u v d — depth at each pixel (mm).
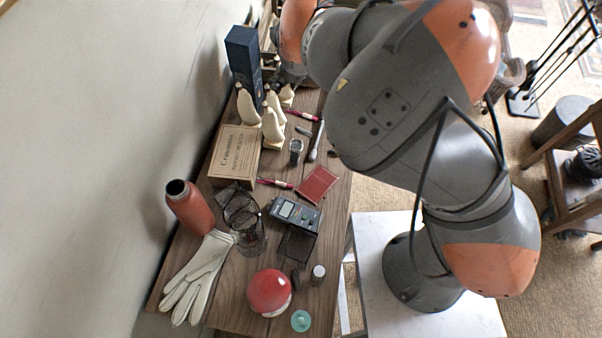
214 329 1427
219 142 900
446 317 895
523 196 602
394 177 398
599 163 1536
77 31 444
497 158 407
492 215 478
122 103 564
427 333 875
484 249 517
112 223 597
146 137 657
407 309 904
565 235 1680
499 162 416
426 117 335
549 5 2677
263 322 737
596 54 2383
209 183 910
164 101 701
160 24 635
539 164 1908
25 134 395
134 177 641
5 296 409
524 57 2362
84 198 514
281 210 844
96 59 487
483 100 1987
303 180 913
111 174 569
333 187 911
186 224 754
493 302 917
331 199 892
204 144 973
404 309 904
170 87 716
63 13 418
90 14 461
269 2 1132
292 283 776
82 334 571
